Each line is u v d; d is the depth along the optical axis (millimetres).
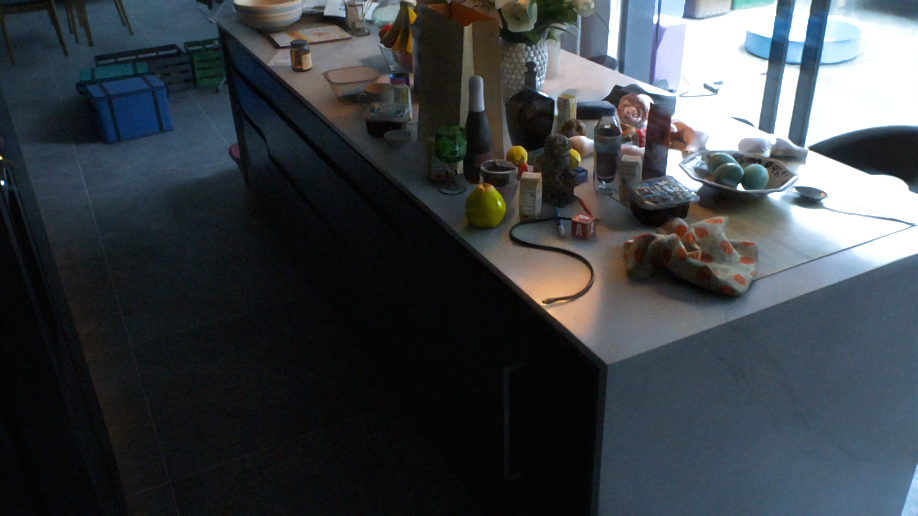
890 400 1842
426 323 2155
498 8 2165
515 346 1697
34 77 6143
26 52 6782
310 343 3031
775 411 1642
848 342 1657
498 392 1838
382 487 2388
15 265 1186
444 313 2018
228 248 3696
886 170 2404
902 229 1718
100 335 3119
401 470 2446
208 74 5763
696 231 1632
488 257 1672
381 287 2433
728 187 1803
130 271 3541
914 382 1858
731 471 1662
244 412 2700
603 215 1820
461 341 1963
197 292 3372
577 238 1731
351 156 2378
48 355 1265
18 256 1204
